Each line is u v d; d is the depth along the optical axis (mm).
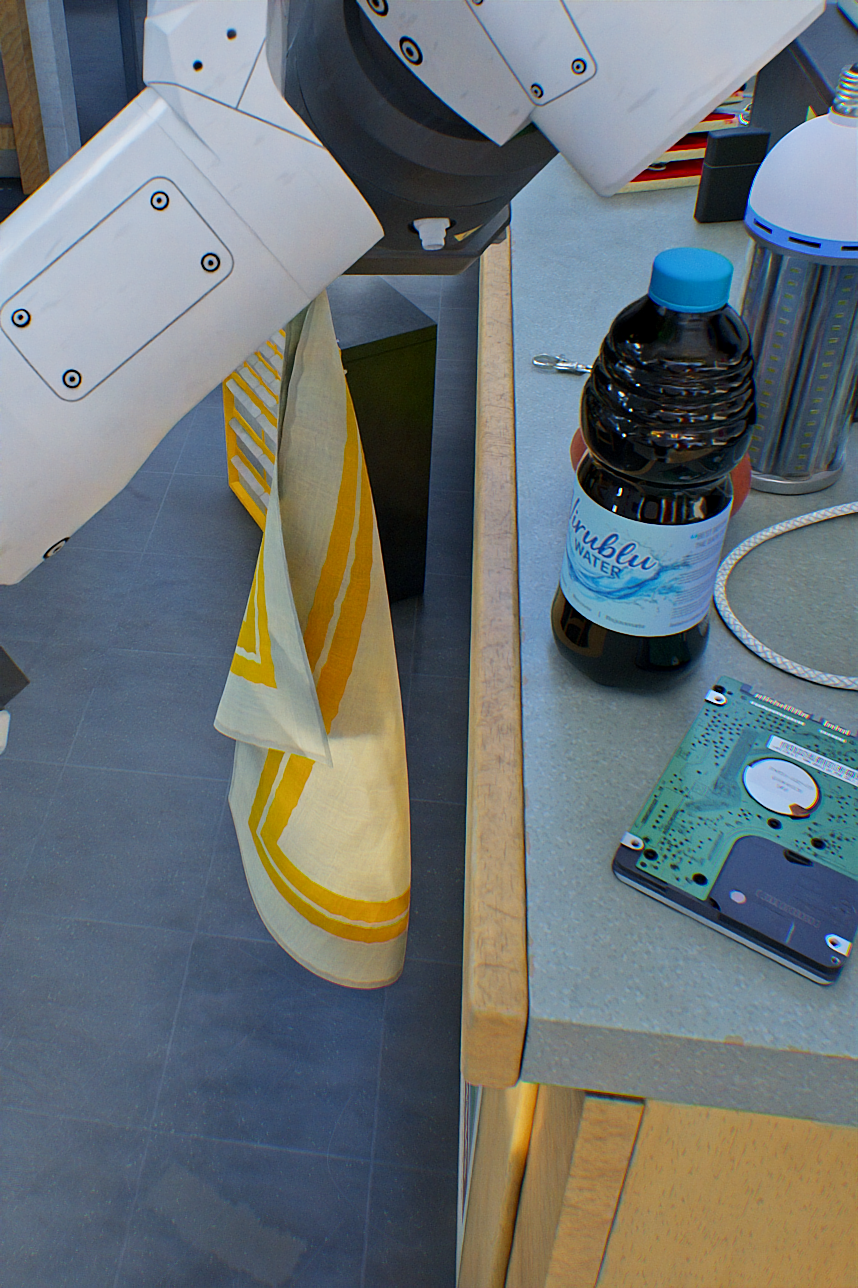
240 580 1925
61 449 277
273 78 316
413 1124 1224
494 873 394
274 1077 1268
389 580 1835
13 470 275
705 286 375
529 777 426
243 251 272
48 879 1478
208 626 1840
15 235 280
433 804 1551
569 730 443
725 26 257
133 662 1782
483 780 425
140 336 274
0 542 284
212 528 2038
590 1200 408
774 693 454
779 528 527
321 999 1338
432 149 332
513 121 297
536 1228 483
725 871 380
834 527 534
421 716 1675
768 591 501
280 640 628
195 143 268
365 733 677
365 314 1644
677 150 842
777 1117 363
